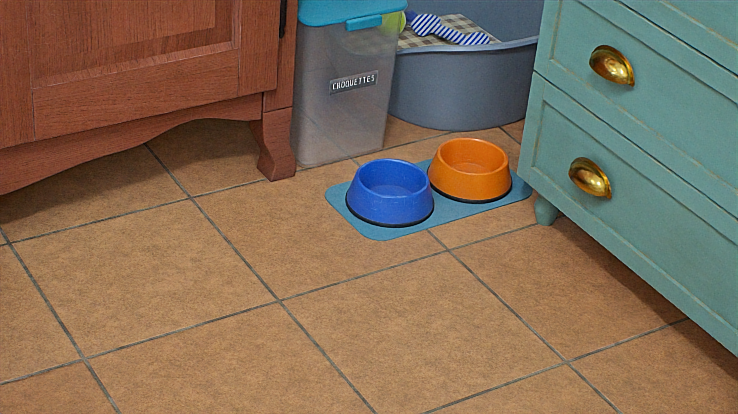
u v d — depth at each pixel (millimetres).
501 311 2261
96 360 2083
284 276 2294
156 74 2246
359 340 2171
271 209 2456
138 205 2434
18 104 2139
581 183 2239
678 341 2232
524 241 2435
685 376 2160
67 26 2117
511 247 2416
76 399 2008
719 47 1940
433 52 2603
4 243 2310
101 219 2389
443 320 2230
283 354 2128
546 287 2326
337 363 2120
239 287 2260
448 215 2479
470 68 2627
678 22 1999
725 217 2009
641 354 2197
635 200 2187
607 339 2222
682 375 2161
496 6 3024
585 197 2296
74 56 2152
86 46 2152
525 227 2471
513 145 2707
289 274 2300
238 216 2429
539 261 2387
